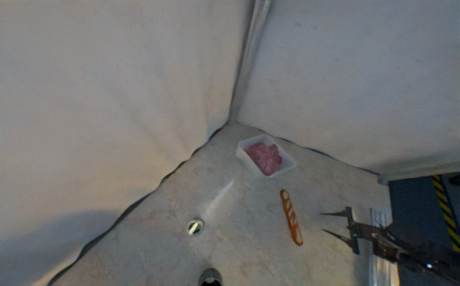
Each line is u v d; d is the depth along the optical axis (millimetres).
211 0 267
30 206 230
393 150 564
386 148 571
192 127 523
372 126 535
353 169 735
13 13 116
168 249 454
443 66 326
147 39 214
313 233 526
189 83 351
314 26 368
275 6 370
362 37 344
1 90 139
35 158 184
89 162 256
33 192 217
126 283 398
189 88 363
